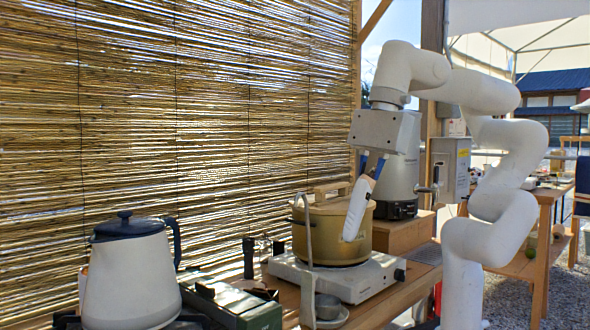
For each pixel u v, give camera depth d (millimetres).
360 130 804
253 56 1244
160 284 601
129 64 953
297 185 1447
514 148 950
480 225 877
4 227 789
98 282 574
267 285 1015
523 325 2275
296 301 928
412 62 764
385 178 1293
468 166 1944
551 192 2234
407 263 1197
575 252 3222
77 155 883
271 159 1340
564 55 3446
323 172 1556
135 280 576
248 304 700
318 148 1525
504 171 945
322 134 1535
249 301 712
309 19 1426
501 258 828
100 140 916
